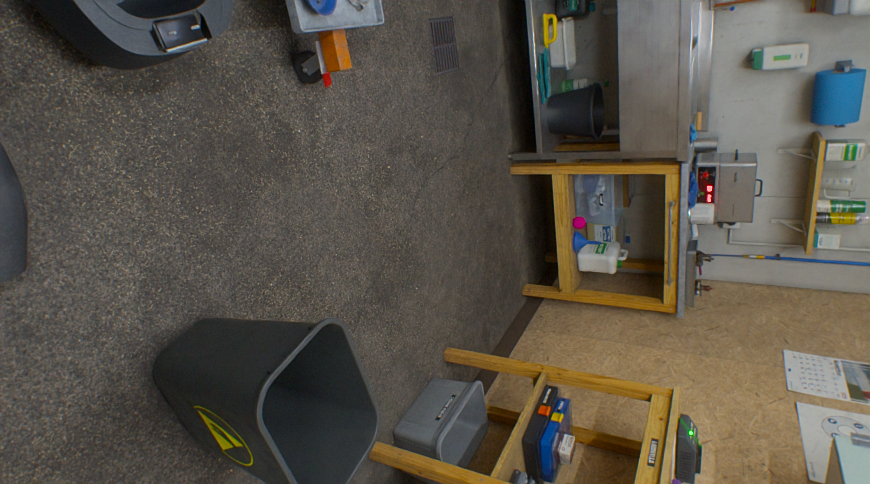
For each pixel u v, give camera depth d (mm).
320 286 1534
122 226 1016
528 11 2456
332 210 1563
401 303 1935
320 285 1534
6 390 863
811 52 2466
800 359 2351
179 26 902
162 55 885
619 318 2878
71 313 944
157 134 1069
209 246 1192
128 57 852
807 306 2726
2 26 832
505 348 2774
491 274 2693
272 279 1367
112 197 997
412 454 1731
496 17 2577
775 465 1864
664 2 2166
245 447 998
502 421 2247
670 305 2718
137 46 839
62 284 928
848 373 2227
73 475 962
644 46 2266
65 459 948
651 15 2207
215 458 1238
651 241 3198
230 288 1250
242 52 1244
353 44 1610
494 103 2611
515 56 2834
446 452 2076
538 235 3359
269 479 1030
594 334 2772
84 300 962
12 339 867
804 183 2690
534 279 3333
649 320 2818
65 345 938
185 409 1072
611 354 2592
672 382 2340
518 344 2789
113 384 1017
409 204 1948
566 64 2686
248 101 1268
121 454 1039
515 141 2901
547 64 2610
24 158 868
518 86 2898
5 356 859
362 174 1684
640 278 3258
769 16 2488
